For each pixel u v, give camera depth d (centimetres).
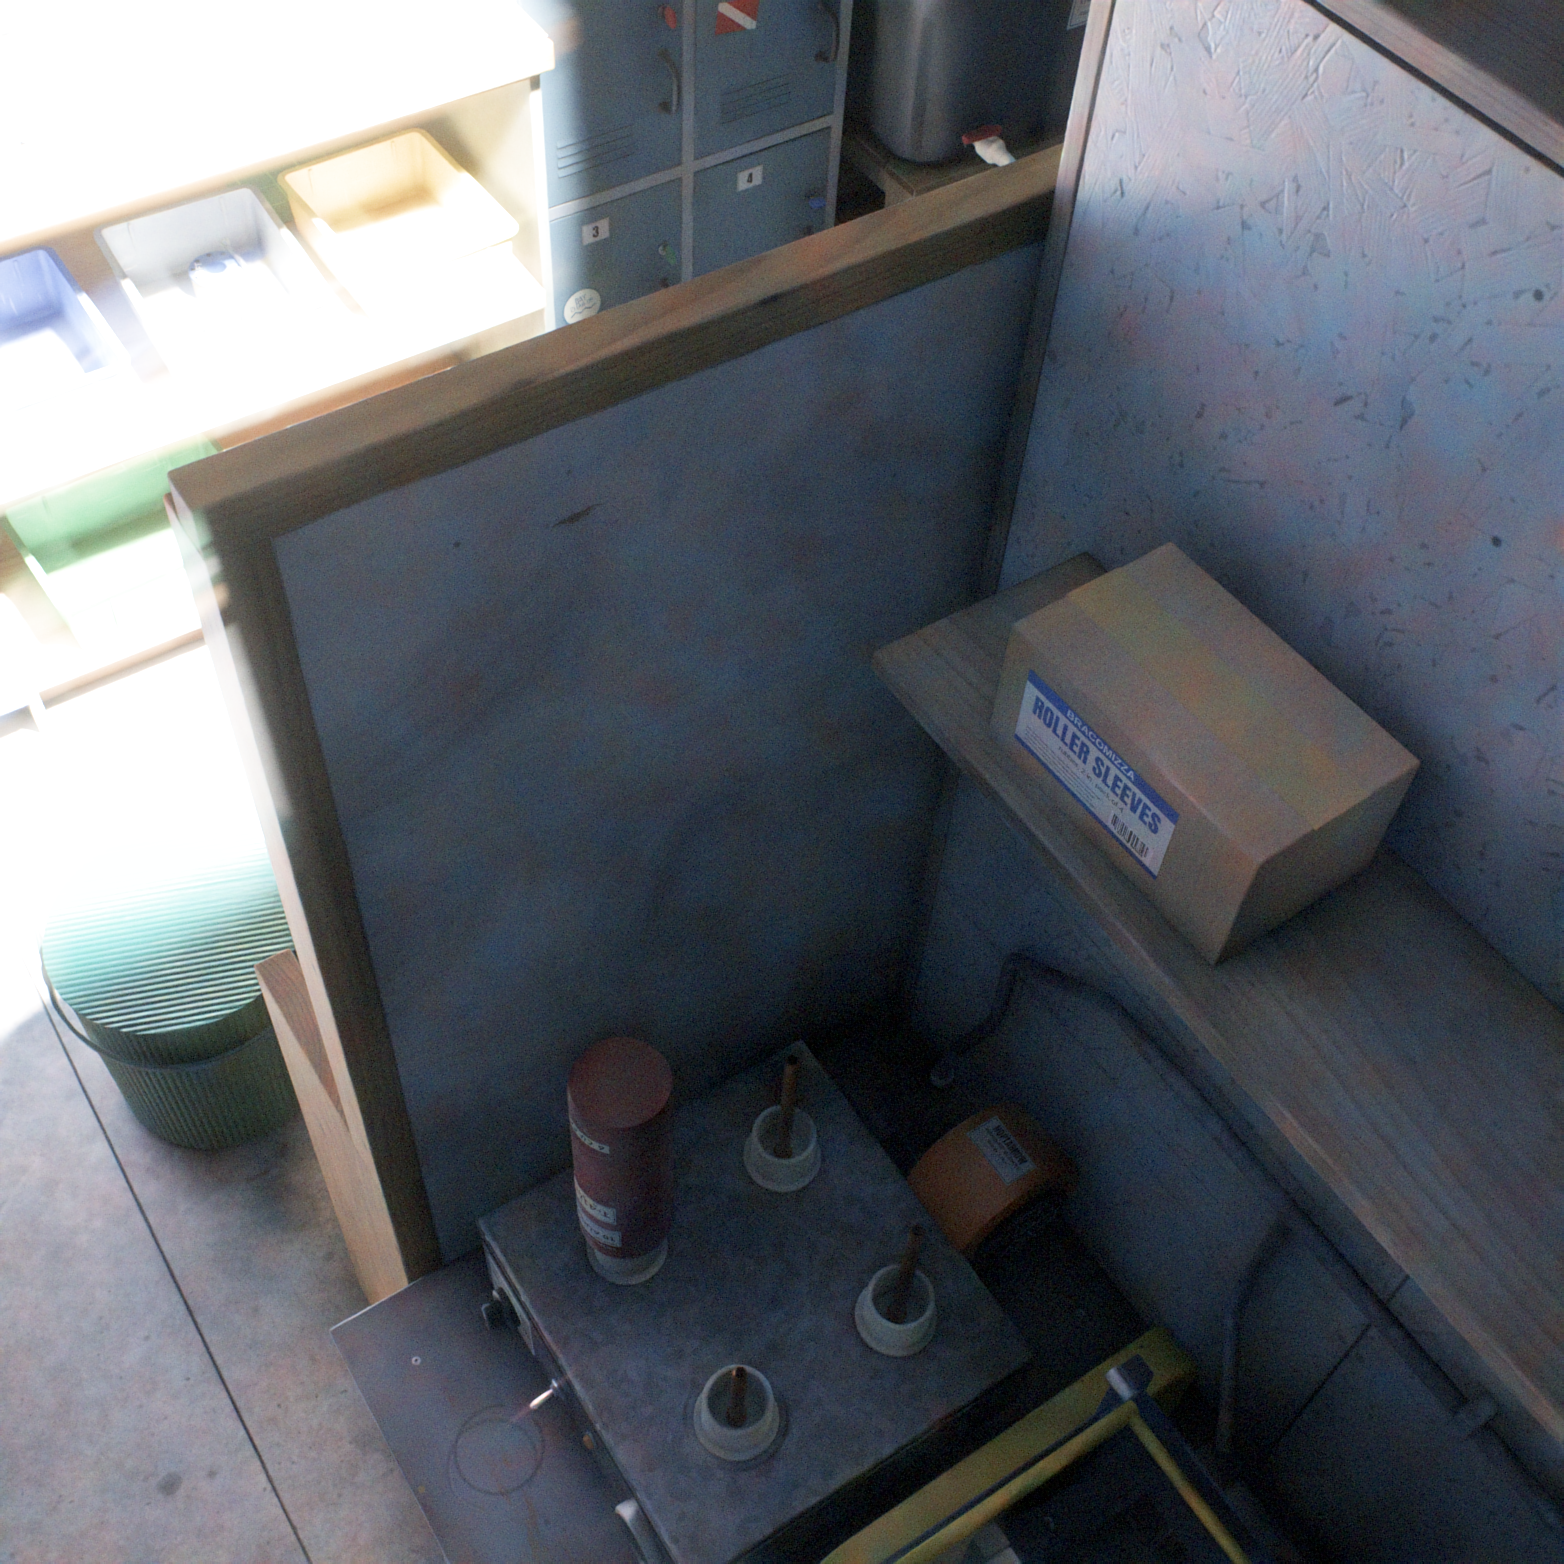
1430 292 93.5
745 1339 159.3
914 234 114.1
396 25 249.6
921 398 125.3
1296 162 97.5
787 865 161.2
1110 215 112.1
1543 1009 107.3
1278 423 107.1
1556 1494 128.5
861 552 134.0
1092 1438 136.3
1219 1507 136.2
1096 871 111.9
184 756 287.7
